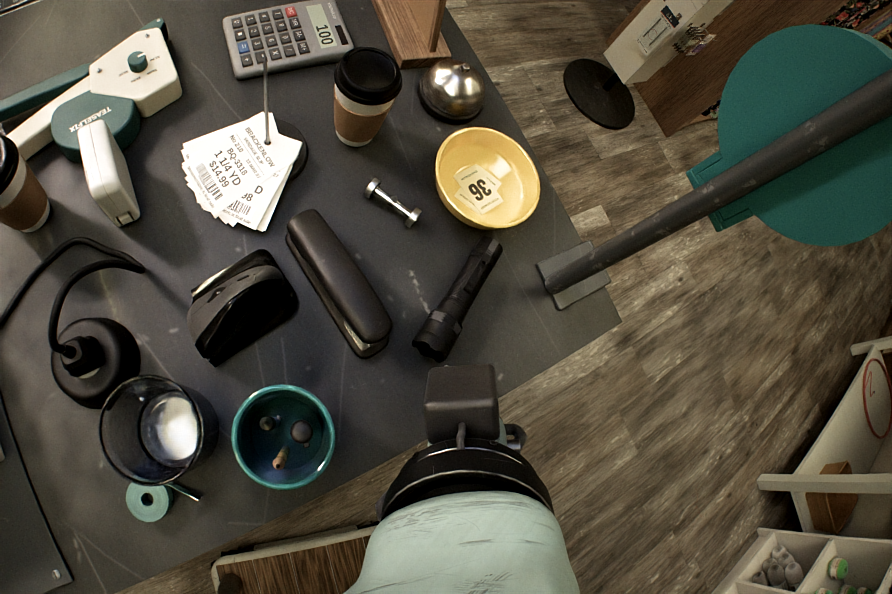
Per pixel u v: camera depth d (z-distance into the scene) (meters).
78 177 0.376
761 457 1.820
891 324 2.492
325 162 0.476
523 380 0.491
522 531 0.132
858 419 1.922
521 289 0.518
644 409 1.647
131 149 0.403
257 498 0.372
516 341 0.500
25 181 0.295
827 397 2.123
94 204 0.378
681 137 2.150
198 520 0.349
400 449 0.429
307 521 1.172
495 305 0.502
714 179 0.297
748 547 1.678
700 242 1.990
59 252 0.351
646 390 1.671
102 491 0.323
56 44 0.391
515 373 0.490
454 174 0.519
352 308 0.389
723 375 1.841
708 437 1.729
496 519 0.136
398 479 0.168
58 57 0.389
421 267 0.483
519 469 0.165
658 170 2.009
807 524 1.604
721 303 1.943
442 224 0.505
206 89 0.447
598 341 1.647
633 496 1.540
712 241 2.026
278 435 0.389
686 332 1.817
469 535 0.132
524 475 0.163
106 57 0.380
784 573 1.445
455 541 0.131
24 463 0.300
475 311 0.492
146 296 0.380
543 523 0.140
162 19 0.413
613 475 1.533
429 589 0.111
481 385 0.200
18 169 0.281
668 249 1.897
